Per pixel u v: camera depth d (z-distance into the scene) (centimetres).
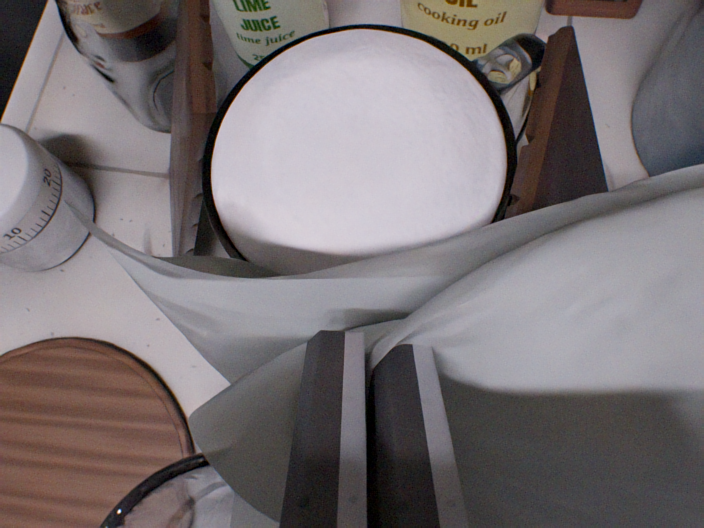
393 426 7.6
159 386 29.2
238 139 15.9
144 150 33.9
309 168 14.8
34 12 41.5
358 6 35.3
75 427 29.2
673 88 25.9
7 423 29.6
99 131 34.6
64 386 29.9
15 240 28.4
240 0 26.9
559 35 16.3
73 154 34.4
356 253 14.7
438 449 7.2
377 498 6.9
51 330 31.3
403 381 8.5
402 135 14.8
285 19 28.4
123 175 33.6
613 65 32.5
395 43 16.4
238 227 15.7
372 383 9.2
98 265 32.1
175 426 28.6
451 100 15.3
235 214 15.7
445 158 14.8
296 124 15.2
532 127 15.8
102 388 29.6
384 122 15.0
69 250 31.7
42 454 29.0
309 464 6.9
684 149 26.5
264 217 15.1
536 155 15.3
